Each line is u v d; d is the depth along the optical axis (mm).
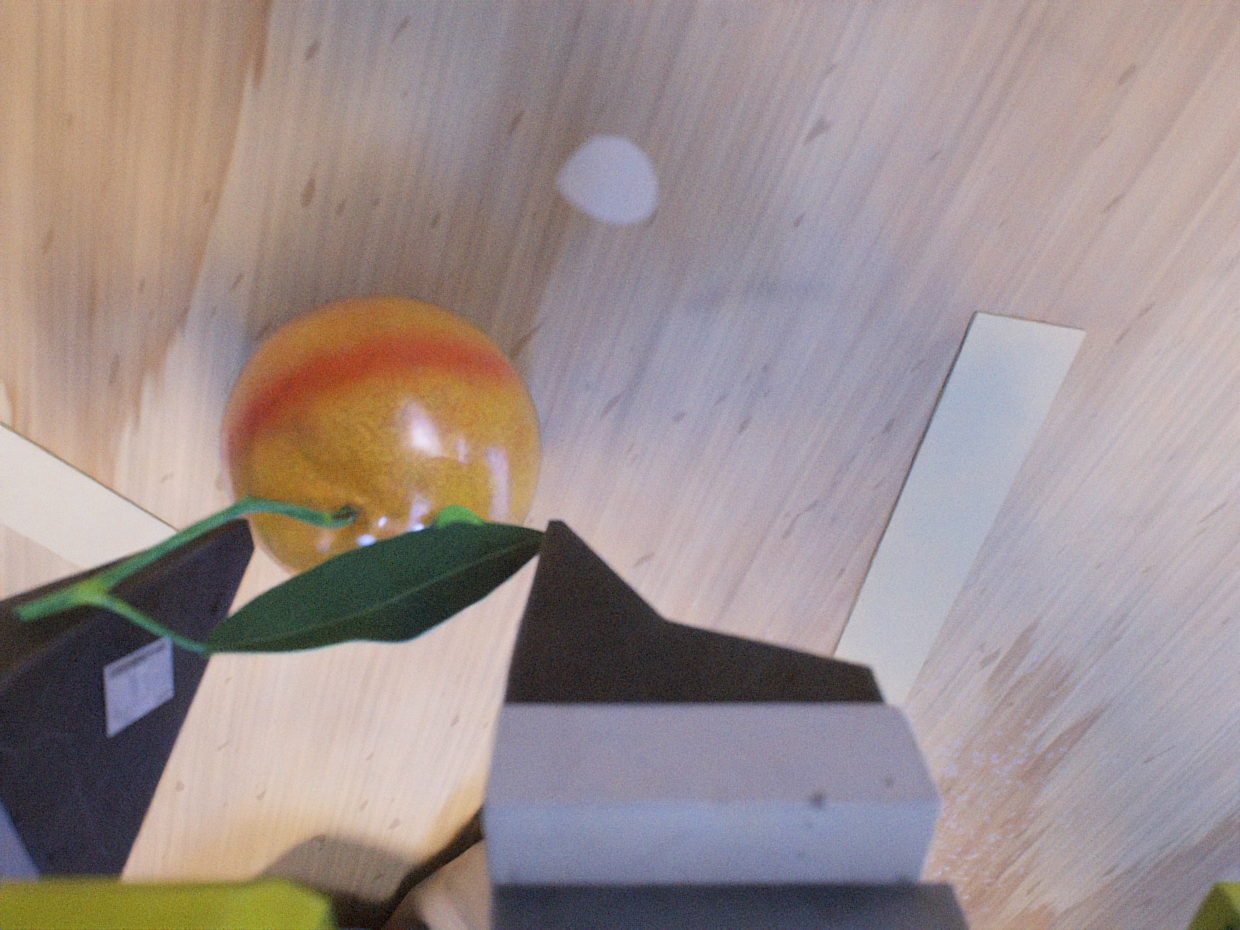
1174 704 226
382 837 246
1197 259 161
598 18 137
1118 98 146
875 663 213
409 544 129
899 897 70
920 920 68
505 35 138
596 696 80
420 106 144
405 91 142
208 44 138
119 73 140
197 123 144
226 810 238
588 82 142
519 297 162
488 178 150
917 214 155
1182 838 257
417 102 143
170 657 110
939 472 184
